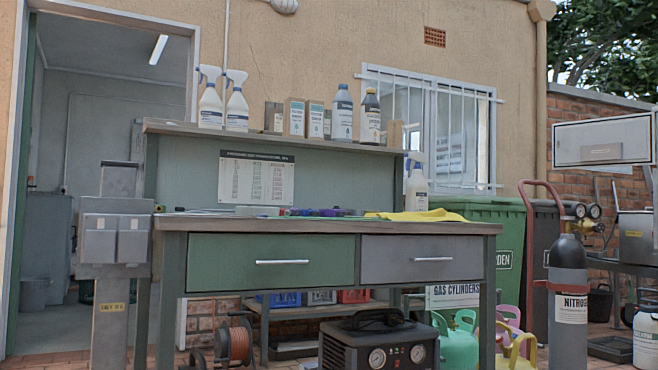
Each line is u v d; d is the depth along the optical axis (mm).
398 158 2136
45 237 4292
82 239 1129
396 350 1673
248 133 1741
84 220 1132
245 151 1840
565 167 3426
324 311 2931
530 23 4545
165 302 1153
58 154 5925
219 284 1212
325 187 1987
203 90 3143
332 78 3573
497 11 4360
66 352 2900
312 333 3326
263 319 2756
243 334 2560
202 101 1712
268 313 2771
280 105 3358
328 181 1994
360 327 1700
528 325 1965
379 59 3766
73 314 3930
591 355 3152
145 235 1182
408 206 1951
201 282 1192
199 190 1758
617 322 3969
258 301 3060
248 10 3305
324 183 1986
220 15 3216
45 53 5459
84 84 6089
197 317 3064
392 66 3818
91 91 6121
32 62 2917
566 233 1942
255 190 1851
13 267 2824
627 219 3542
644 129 3066
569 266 1879
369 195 2079
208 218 1192
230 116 1759
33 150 5395
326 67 3554
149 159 1671
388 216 1639
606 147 3203
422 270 1493
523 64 4478
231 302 3163
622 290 4974
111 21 3044
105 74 6167
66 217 4372
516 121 4403
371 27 3747
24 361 2709
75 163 6003
